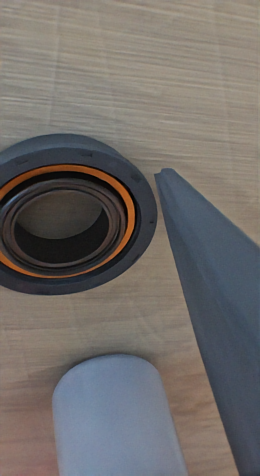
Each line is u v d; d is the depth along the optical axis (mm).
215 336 52
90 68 75
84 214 94
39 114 78
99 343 124
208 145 89
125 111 81
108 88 77
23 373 125
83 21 70
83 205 92
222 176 95
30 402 135
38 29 69
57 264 91
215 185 96
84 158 77
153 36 73
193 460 189
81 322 116
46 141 79
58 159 76
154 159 89
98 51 73
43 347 120
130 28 72
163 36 74
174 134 86
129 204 86
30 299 107
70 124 80
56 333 117
